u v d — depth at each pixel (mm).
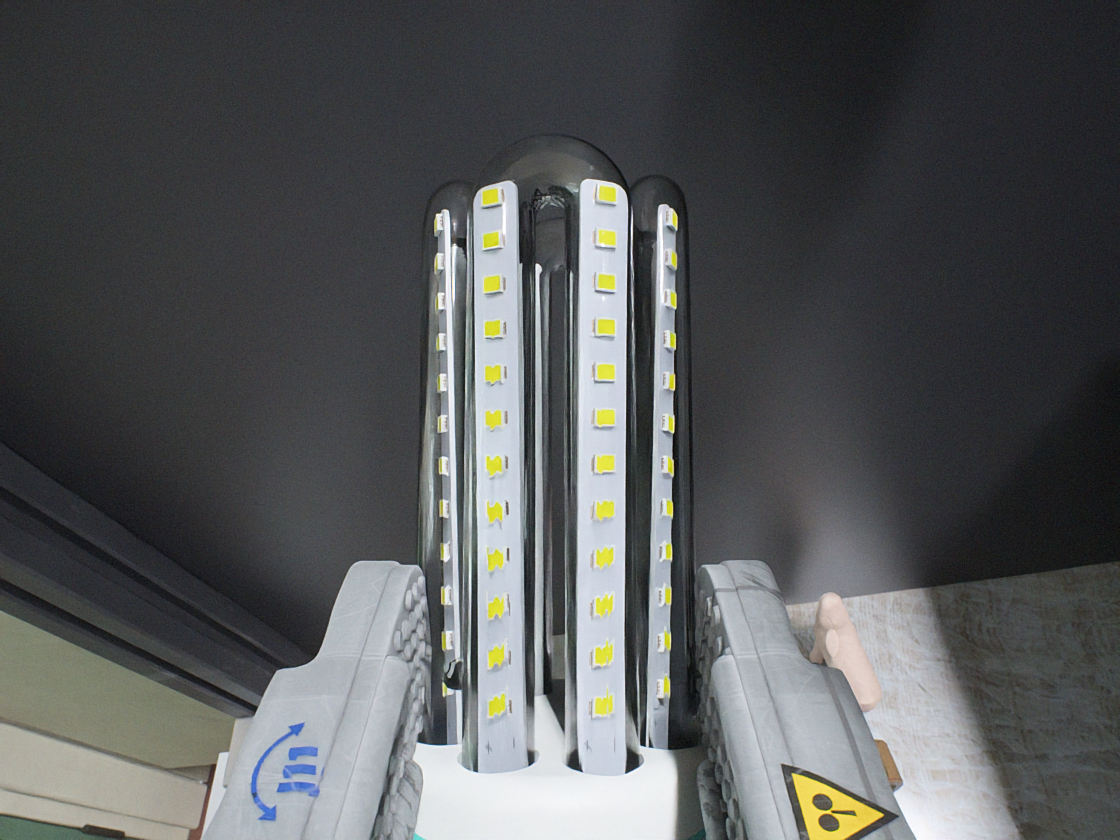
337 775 79
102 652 339
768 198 201
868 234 213
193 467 289
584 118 178
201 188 188
